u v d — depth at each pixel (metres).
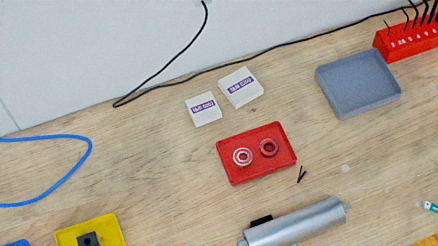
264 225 0.745
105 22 0.751
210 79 0.913
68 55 0.778
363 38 0.944
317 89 0.900
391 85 0.897
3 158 0.856
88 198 0.823
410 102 0.885
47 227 0.803
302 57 0.928
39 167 0.848
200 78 0.914
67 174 0.834
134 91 0.853
